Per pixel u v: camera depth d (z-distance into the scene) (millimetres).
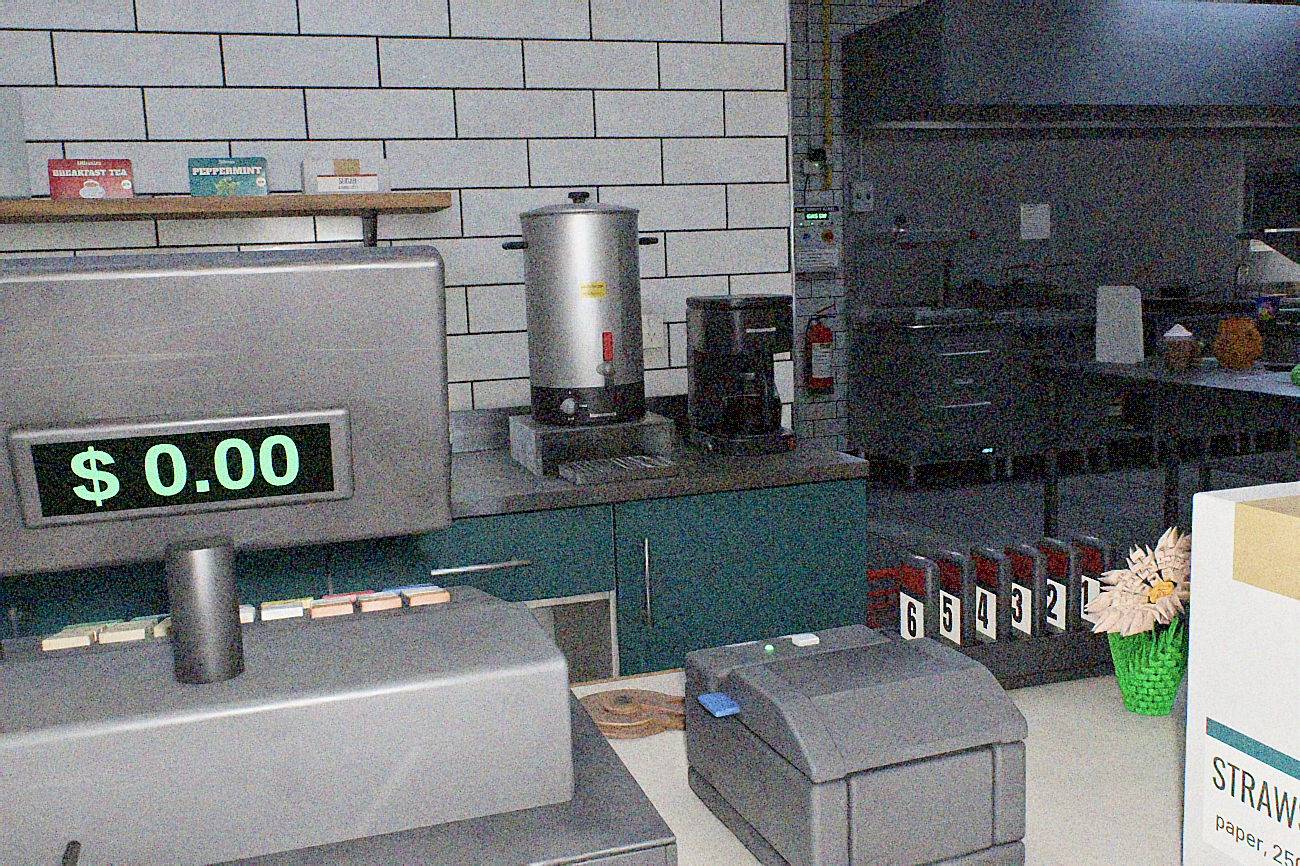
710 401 2501
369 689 556
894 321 6495
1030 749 880
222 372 554
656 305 2657
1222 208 7639
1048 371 3879
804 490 2228
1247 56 6231
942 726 676
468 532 2043
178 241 2341
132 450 542
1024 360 6424
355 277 556
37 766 514
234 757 540
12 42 2210
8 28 2207
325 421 565
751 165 2683
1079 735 902
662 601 2169
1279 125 7574
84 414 542
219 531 581
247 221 2374
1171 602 902
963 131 7002
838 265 6777
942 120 6833
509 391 2580
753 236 2707
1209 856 632
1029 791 812
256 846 548
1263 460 5570
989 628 1008
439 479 607
